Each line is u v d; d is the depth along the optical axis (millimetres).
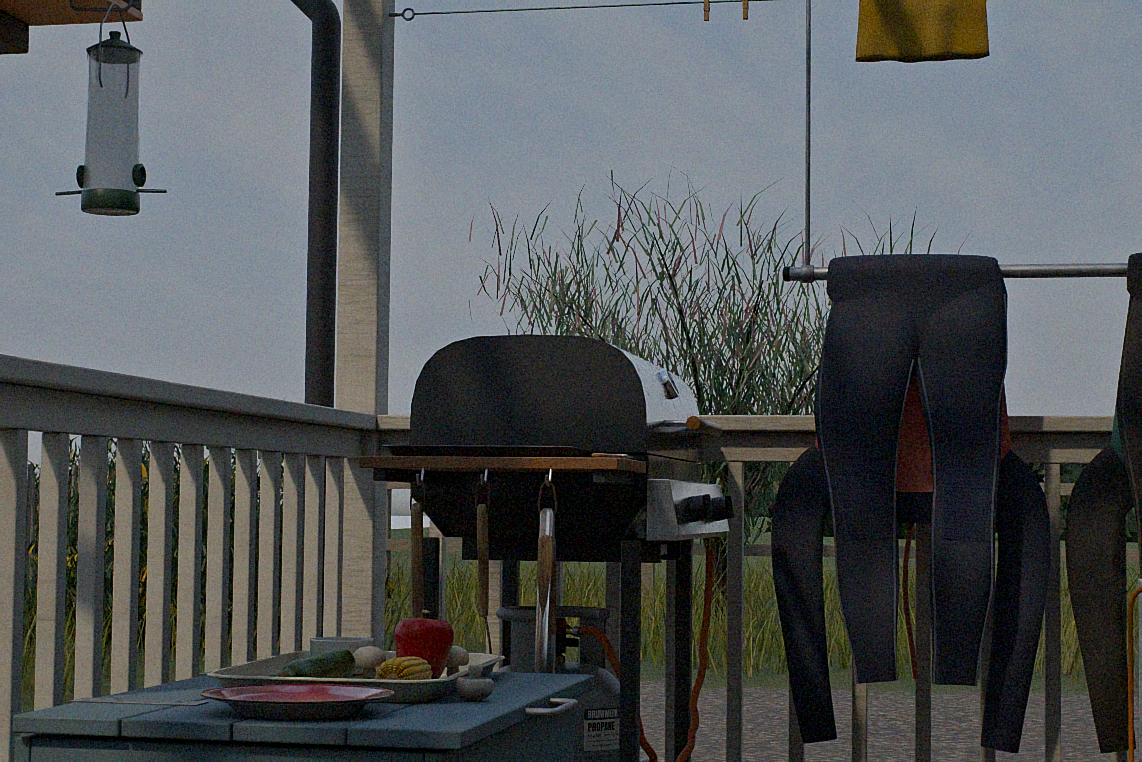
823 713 3791
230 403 3285
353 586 4070
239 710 2215
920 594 3868
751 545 13341
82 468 2866
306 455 3835
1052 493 3830
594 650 3521
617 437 3237
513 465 2992
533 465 2986
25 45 2627
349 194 4126
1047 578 3735
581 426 3250
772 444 3943
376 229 4109
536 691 2565
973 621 3660
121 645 2967
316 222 4246
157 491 3103
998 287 3722
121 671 2965
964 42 3928
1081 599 3716
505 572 3890
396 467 3029
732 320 11672
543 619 2922
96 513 2857
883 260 3770
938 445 3716
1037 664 9238
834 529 3738
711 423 3546
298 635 3703
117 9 2462
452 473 3289
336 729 2130
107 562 10826
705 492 3618
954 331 3716
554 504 3260
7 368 2528
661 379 3508
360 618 4062
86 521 2859
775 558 3838
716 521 3687
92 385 2771
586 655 3536
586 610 3530
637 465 3134
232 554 10523
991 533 3665
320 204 4248
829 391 3753
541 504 3265
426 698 2403
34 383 2610
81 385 2737
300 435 3711
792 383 12183
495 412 3281
